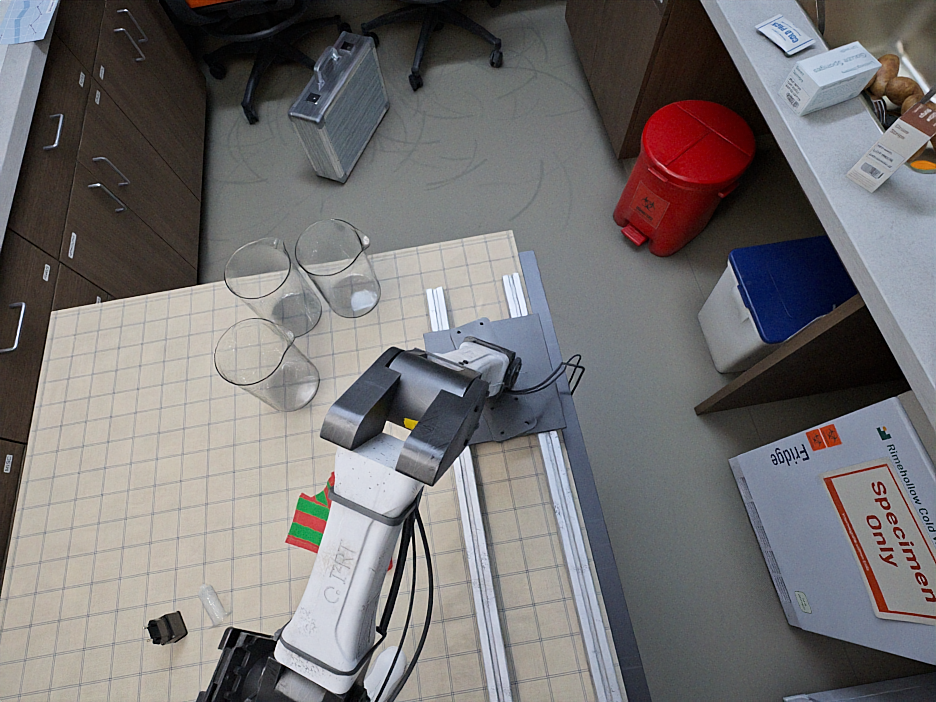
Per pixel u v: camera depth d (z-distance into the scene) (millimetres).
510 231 944
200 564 754
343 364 863
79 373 892
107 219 1371
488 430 765
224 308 923
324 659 368
